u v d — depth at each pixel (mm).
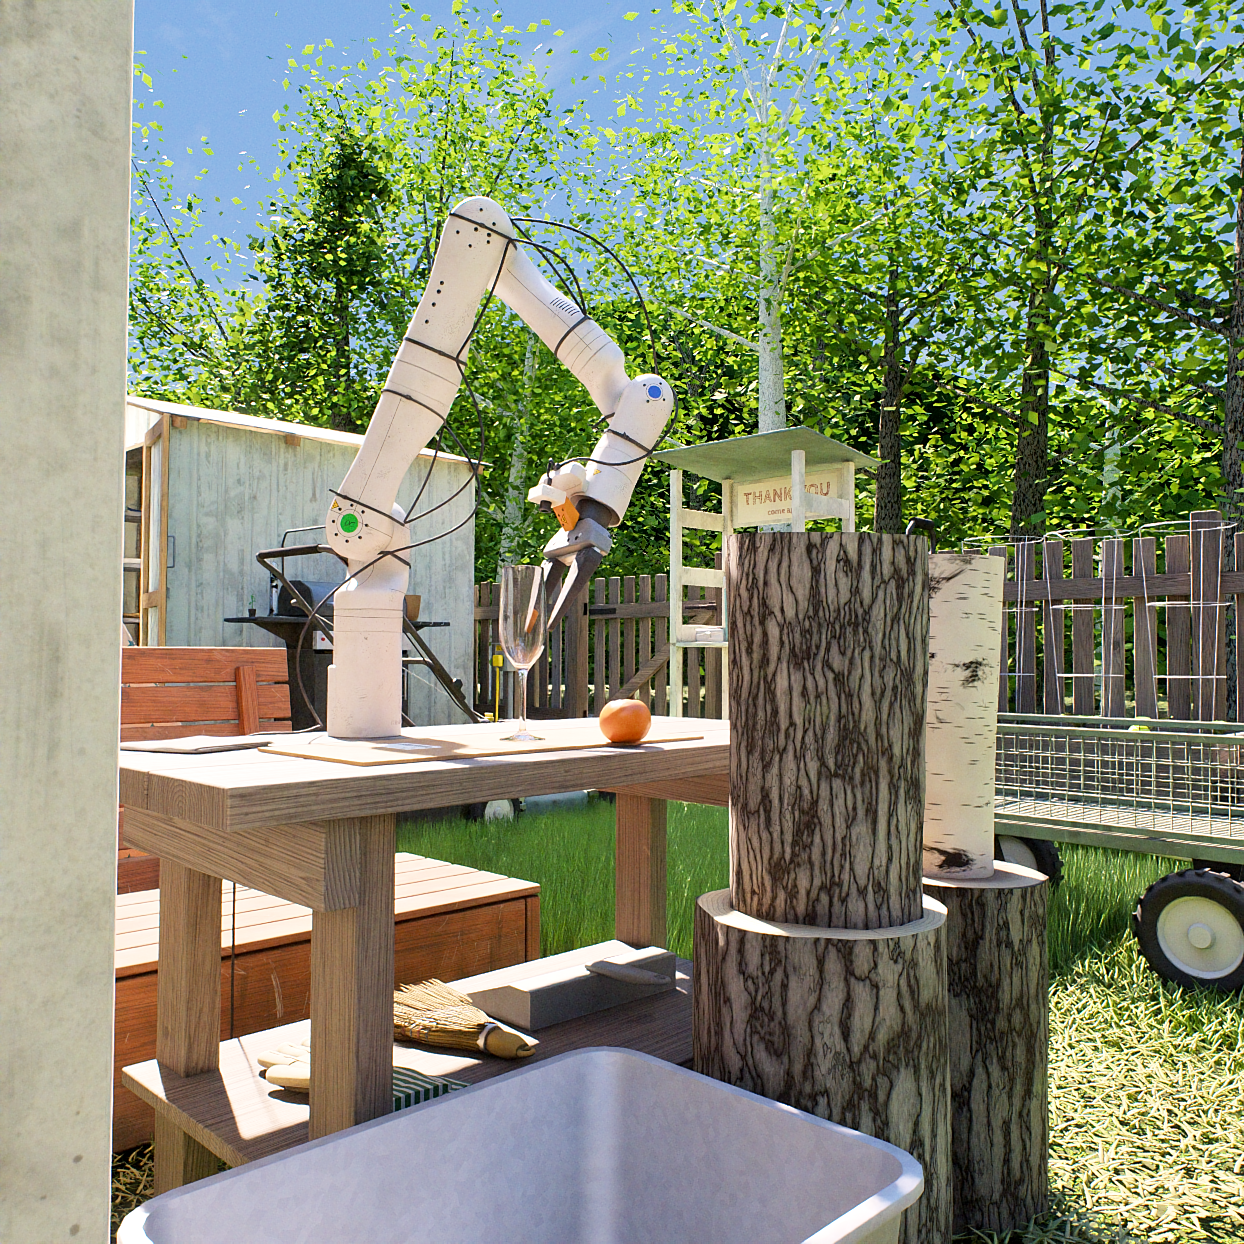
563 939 2285
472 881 1989
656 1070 1071
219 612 6072
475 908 1865
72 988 574
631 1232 1071
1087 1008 1989
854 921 1065
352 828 994
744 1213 979
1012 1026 1249
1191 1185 1357
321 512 6550
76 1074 574
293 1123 1141
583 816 3798
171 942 1298
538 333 1464
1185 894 2112
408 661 3680
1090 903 2676
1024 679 4695
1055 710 4594
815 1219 927
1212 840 2092
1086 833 2259
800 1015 1035
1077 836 2272
